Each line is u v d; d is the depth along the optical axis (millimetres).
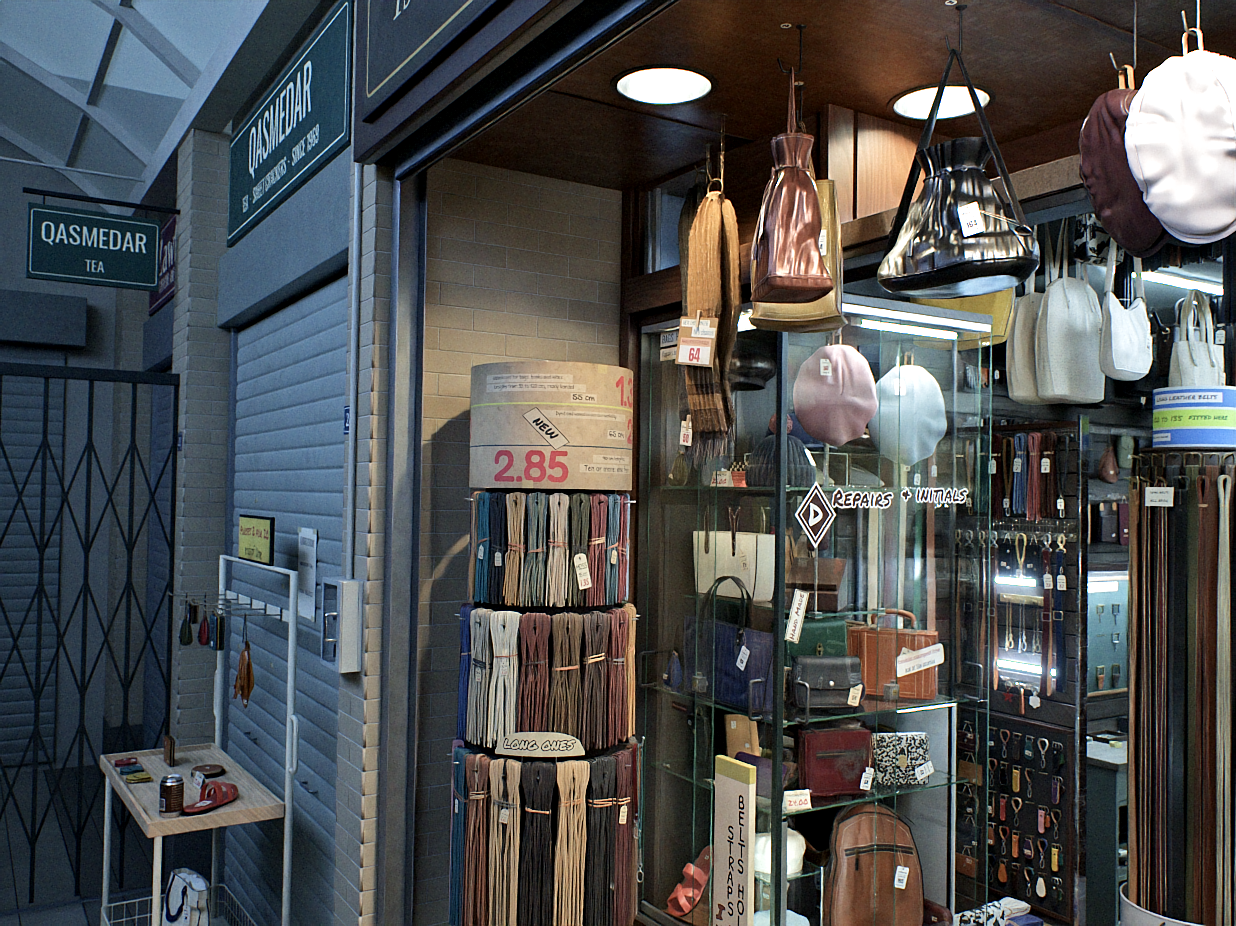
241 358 4541
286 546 3837
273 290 3789
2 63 5527
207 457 4598
